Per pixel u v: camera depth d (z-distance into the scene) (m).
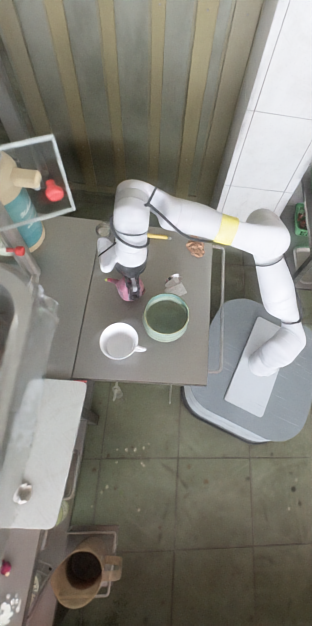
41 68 1.315
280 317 0.998
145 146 1.656
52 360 0.914
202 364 0.979
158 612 1.244
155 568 1.294
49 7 1.119
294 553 1.391
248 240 0.792
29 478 0.793
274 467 1.509
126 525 1.332
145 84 1.375
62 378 0.900
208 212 0.761
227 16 1.160
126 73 1.334
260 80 1.144
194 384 0.953
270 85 1.160
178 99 1.434
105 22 1.159
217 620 1.264
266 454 1.525
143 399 1.529
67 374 0.906
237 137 1.372
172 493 1.403
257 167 1.498
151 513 1.362
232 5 1.128
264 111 1.249
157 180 1.840
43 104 1.441
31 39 1.222
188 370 0.966
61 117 1.509
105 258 0.825
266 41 1.040
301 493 1.485
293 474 1.511
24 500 0.771
